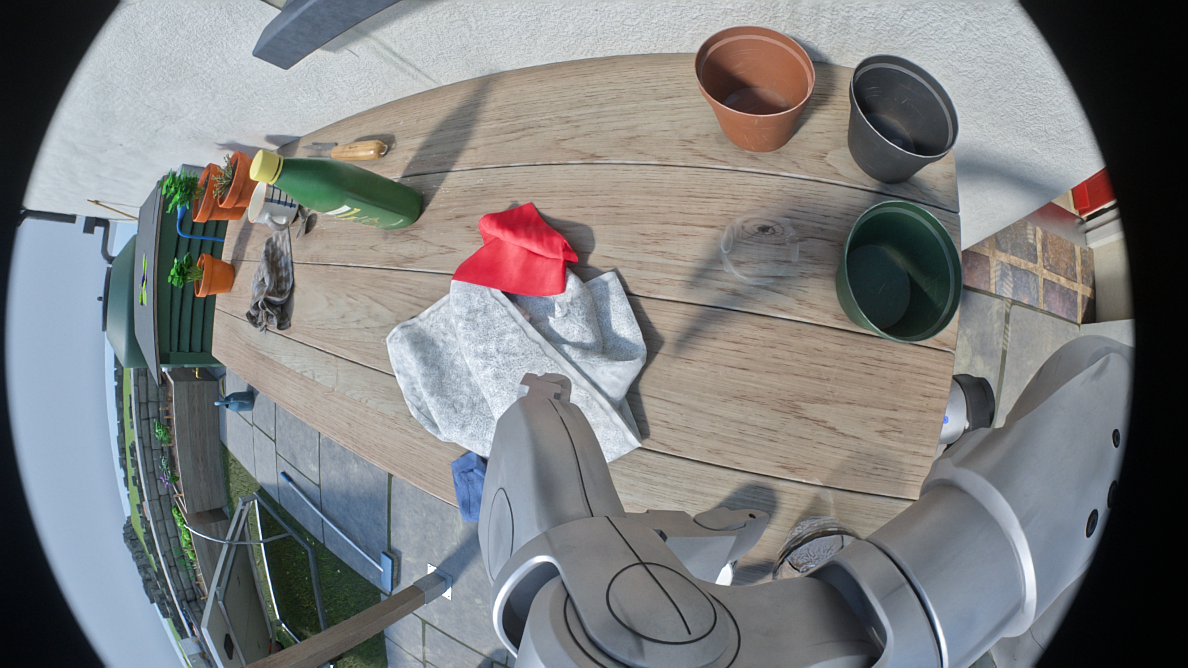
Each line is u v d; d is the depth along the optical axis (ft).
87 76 0.591
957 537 0.188
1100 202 1.187
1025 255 2.242
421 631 5.425
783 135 0.955
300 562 7.088
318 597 6.685
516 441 0.485
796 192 1.042
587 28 1.136
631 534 0.339
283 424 7.034
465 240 1.522
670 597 0.252
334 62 1.361
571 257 1.256
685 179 1.183
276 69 1.312
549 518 0.382
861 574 0.229
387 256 1.710
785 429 1.055
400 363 1.574
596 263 1.302
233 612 4.871
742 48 0.902
